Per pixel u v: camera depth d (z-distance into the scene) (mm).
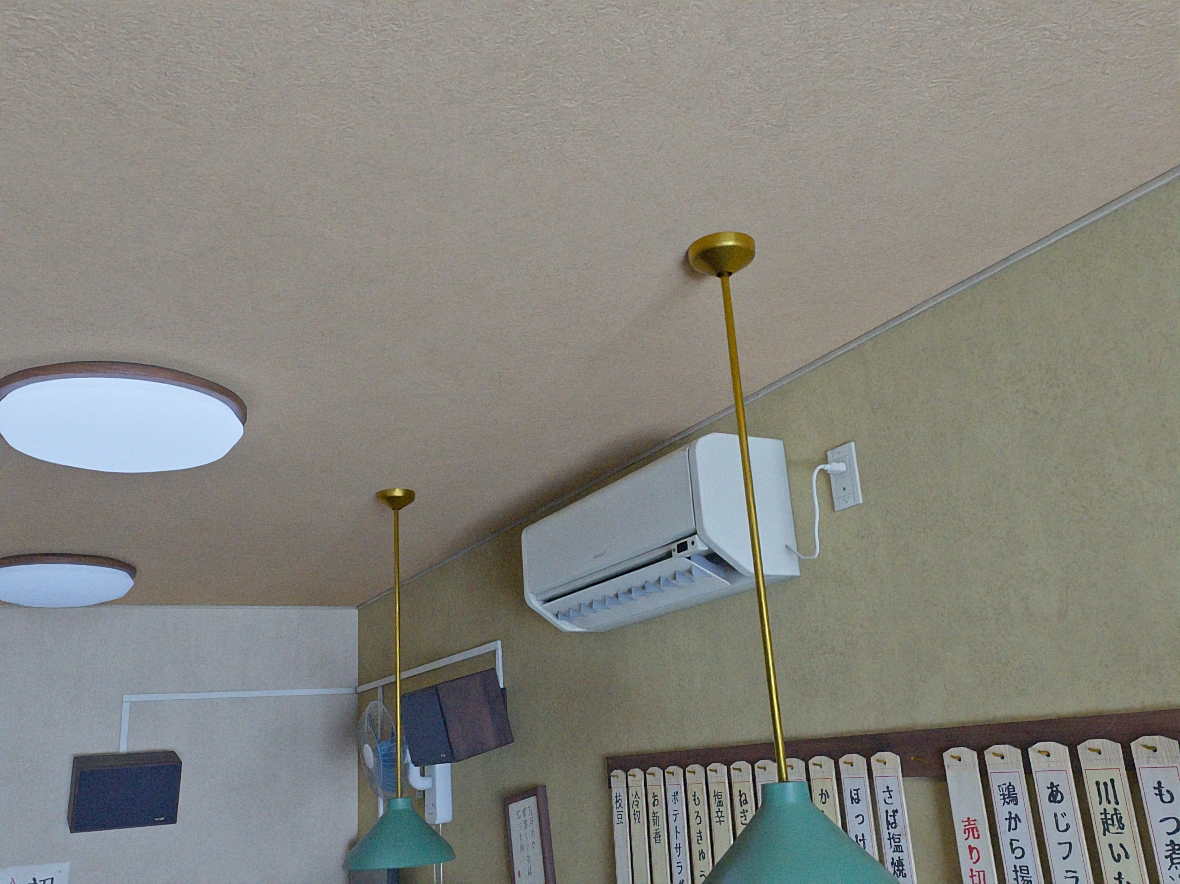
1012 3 1128
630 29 1121
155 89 1165
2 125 1210
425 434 2379
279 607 4419
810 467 2095
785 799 1346
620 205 1468
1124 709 1482
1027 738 1594
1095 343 1570
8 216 1393
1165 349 1476
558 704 2923
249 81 1161
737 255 1574
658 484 2160
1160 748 1410
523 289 1701
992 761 1637
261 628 4368
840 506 2000
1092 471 1556
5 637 3917
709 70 1197
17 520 2837
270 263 1560
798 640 2081
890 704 1858
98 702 4001
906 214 1552
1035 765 1570
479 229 1505
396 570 2776
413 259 1578
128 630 4123
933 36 1170
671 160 1368
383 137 1277
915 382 1872
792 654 2093
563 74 1185
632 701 2592
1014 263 1707
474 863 3311
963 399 1775
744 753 2172
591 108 1249
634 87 1217
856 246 1639
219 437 2008
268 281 1615
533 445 2515
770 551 2068
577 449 2572
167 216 1417
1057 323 1630
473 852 3325
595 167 1371
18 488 2559
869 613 1920
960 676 1731
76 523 2911
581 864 2738
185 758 4090
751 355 2051
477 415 2278
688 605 2379
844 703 1956
